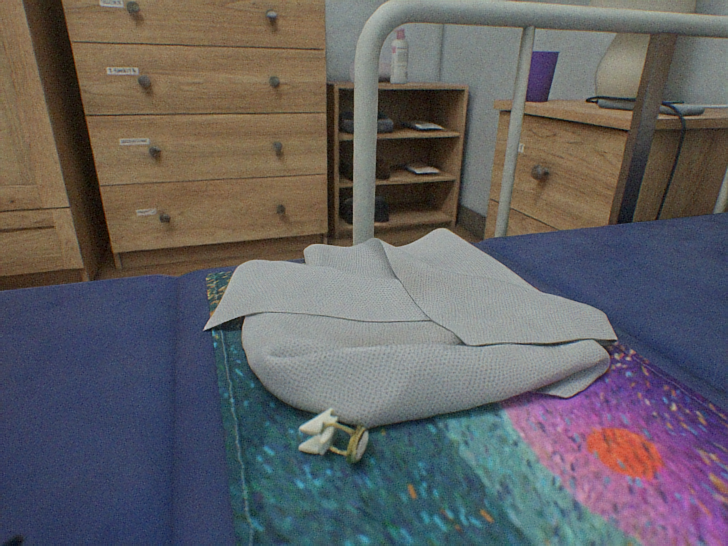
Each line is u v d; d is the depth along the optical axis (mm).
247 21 1536
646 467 219
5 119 1316
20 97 1302
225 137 1647
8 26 1238
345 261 425
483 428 241
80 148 1658
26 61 1277
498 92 1875
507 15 505
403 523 190
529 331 291
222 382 271
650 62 599
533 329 294
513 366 255
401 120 2271
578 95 1493
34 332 318
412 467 217
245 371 281
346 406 233
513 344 274
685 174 929
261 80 1616
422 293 341
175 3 1455
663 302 378
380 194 2380
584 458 224
